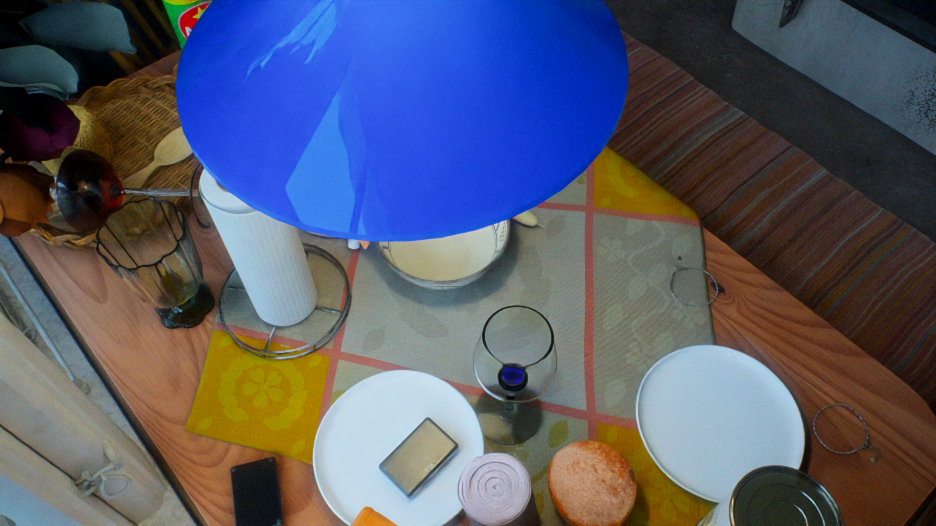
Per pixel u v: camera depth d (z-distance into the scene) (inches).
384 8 15.72
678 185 78.20
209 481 31.88
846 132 82.27
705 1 94.46
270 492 30.94
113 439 27.56
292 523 30.90
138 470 29.82
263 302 33.74
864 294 70.86
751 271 37.33
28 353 23.10
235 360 34.89
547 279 37.15
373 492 31.23
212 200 28.18
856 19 78.54
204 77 17.62
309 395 33.93
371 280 37.22
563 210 39.46
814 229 74.99
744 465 31.69
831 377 34.19
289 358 34.79
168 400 33.90
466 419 32.64
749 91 85.81
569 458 30.07
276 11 16.85
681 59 88.79
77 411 25.14
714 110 83.96
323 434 32.34
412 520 30.64
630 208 39.44
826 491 25.08
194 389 34.18
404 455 31.29
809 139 81.77
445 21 15.91
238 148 16.54
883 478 31.67
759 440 32.30
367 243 35.87
